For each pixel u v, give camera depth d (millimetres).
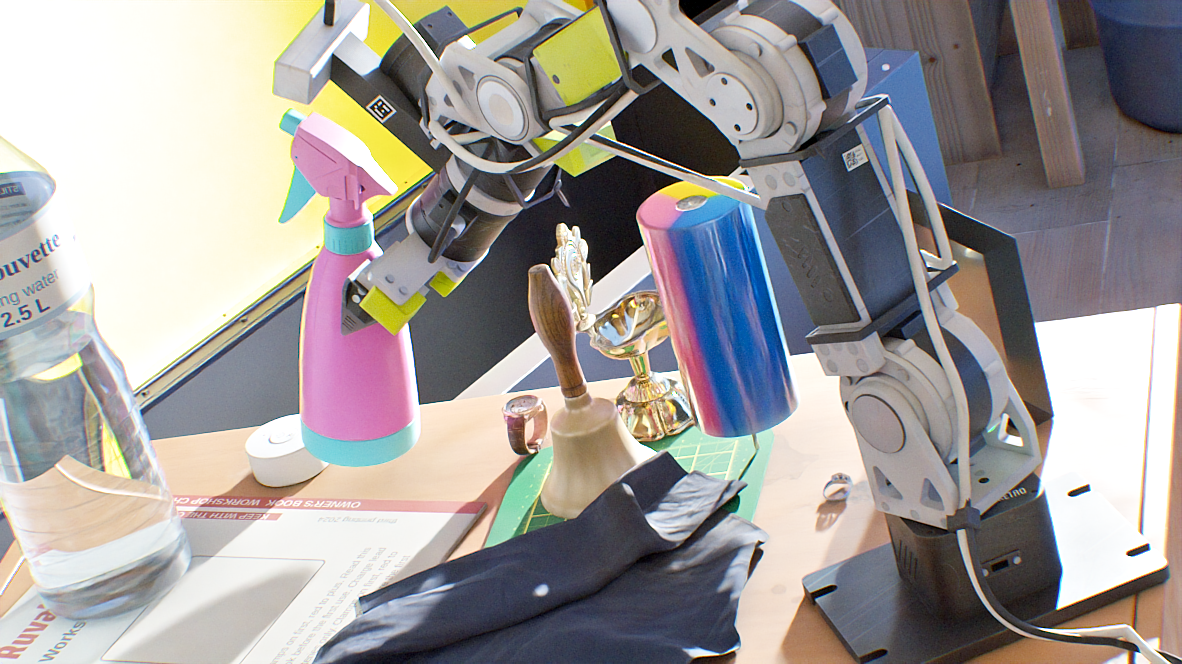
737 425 1923
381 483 2067
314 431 2023
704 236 1862
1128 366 1947
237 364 3520
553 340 1922
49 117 3292
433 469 2065
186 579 2013
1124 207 4214
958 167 4458
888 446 1702
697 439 2003
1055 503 1810
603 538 1892
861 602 1771
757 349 1903
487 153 1830
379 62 1898
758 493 1923
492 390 3131
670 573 1864
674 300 1892
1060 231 4201
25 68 3260
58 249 1895
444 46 1854
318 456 2029
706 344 1898
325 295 1975
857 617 1759
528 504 1985
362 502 2042
